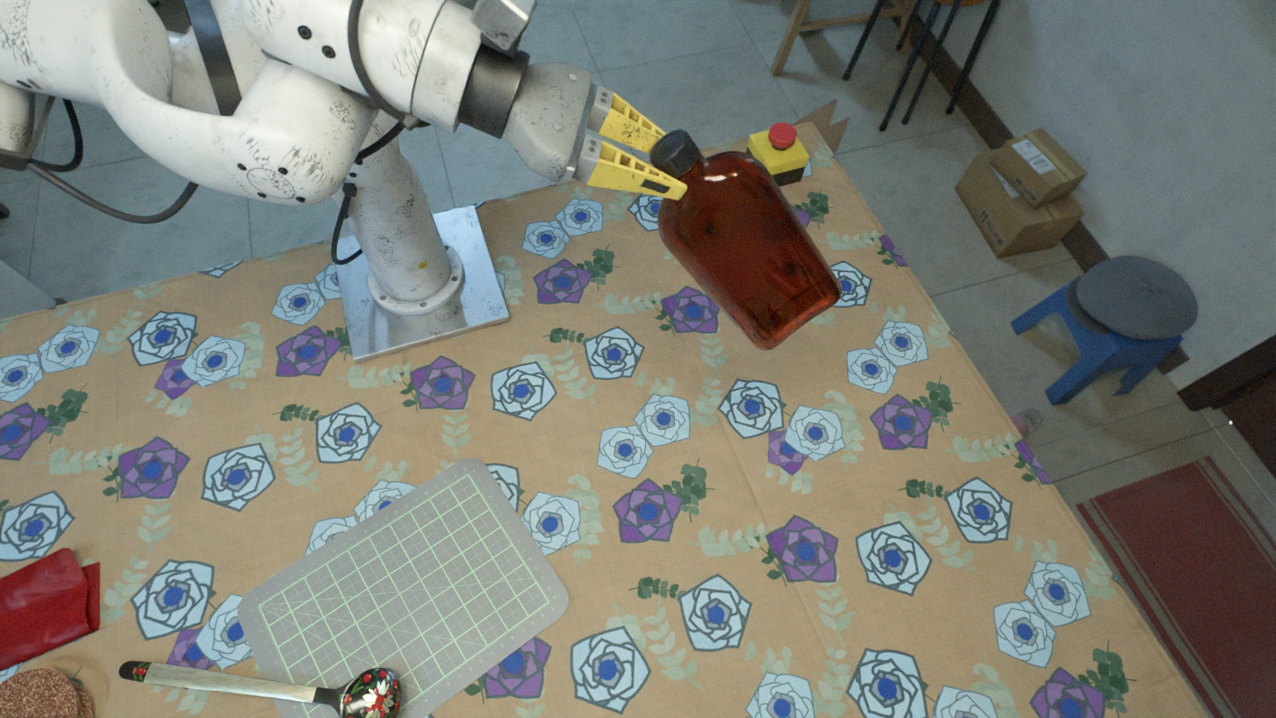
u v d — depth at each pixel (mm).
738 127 2285
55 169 537
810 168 1049
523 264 945
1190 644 1539
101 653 695
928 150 2263
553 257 952
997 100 2208
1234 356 1690
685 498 793
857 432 840
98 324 877
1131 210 1855
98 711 671
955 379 880
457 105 416
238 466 794
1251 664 1523
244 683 674
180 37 612
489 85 418
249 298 904
